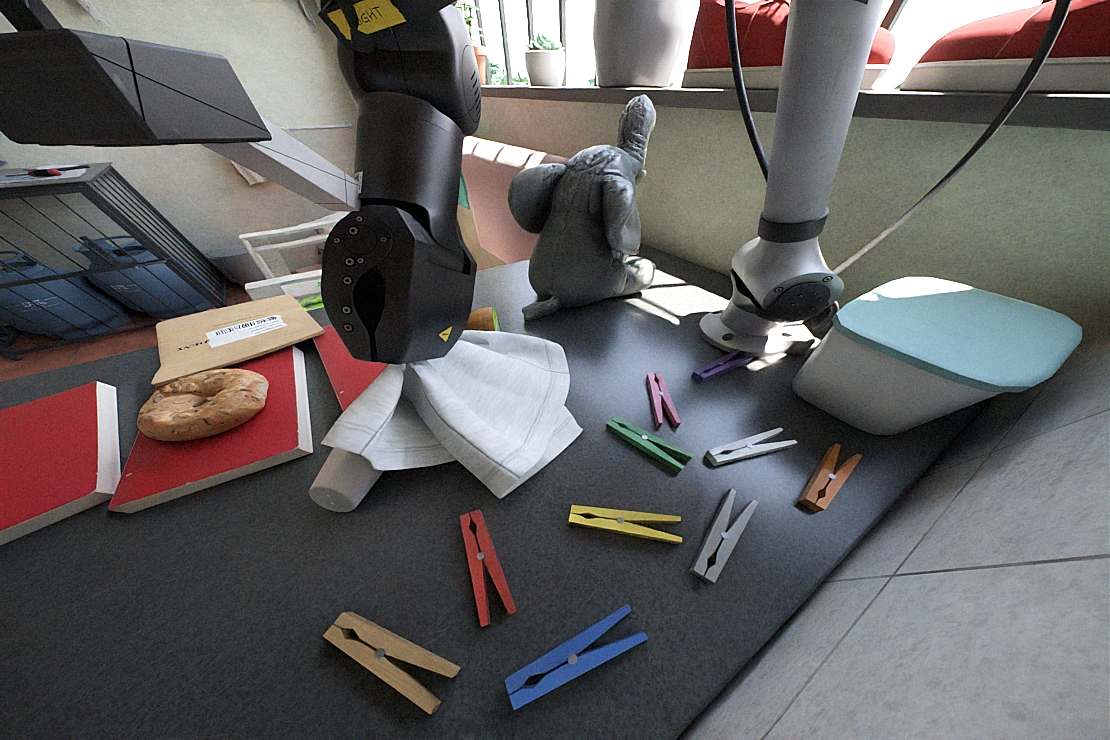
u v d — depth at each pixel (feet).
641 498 0.838
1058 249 1.022
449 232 0.790
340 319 0.723
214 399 0.931
